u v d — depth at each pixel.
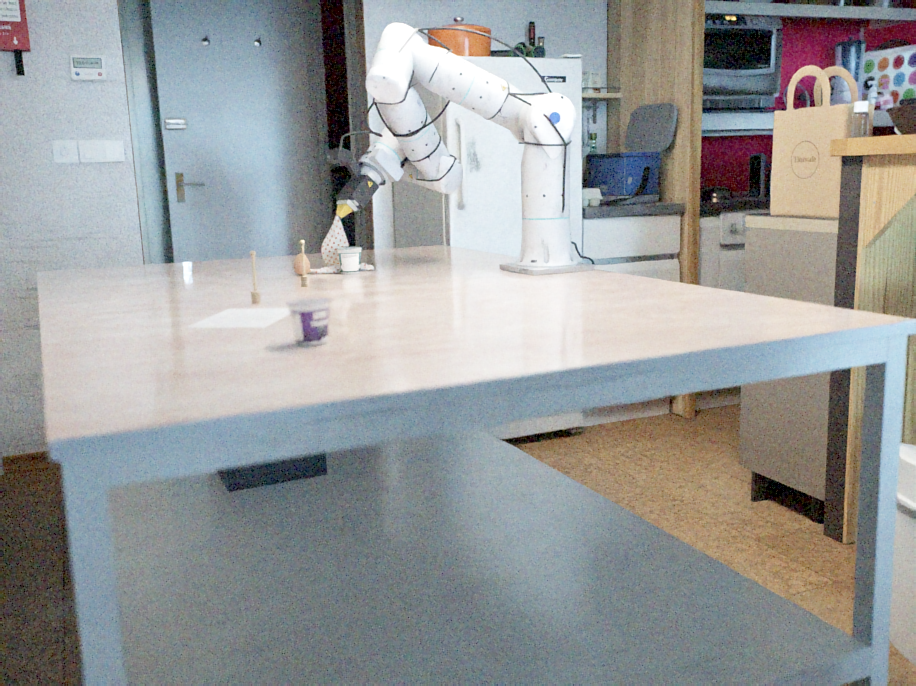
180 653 1.604
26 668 2.016
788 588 2.272
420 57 2.202
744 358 1.331
